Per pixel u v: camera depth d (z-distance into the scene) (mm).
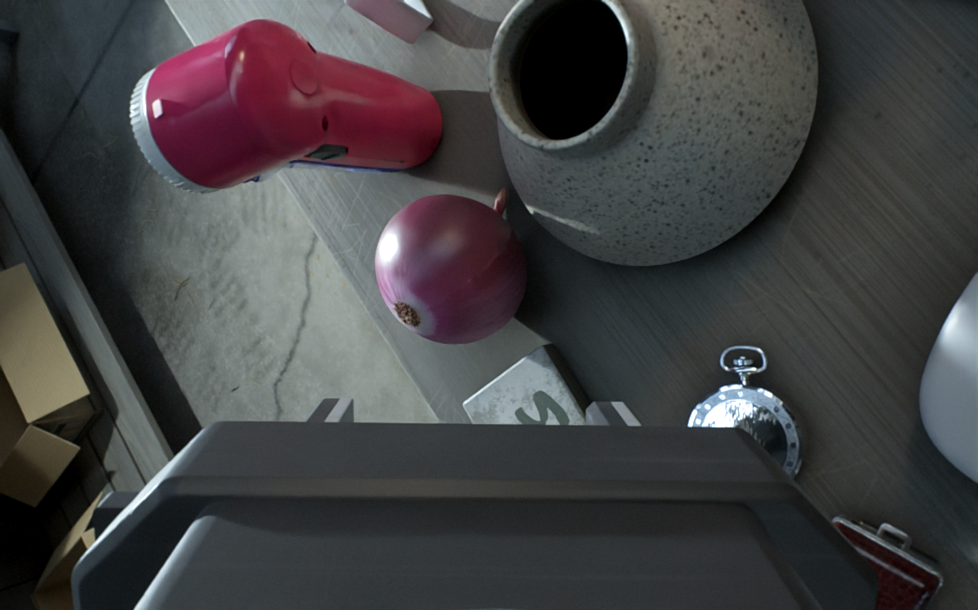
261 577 97
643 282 394
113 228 1913
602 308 407
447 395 461
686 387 386
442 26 447
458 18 441
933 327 329
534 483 119
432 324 388
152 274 1846
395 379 1487
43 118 2039
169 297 1819
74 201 1991
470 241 376
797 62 325
